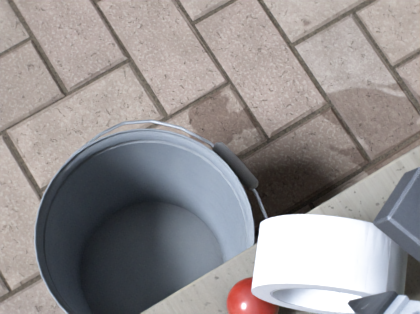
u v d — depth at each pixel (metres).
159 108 1.897
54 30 1.928
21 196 1.856
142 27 1.929
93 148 1.627
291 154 1.873
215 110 1.892
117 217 1.841
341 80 1.906
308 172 1.865
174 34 1.926
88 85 1.907
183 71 1.909
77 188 1.684
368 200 1.006
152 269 1.820
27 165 1.871
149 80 1.906
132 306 1.805
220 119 1.888
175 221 1.839
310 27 1.930
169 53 1.917
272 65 1.912
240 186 1.608
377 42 1.925
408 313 0.804
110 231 1.835
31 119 1.890
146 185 1.789
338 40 1.923
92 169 1.675
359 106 1.895
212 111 1.892
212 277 0.989
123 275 1.817
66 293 1.657
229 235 1.741
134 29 1.928
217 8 1.942
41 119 1.889
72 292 1.715
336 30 1.928
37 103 1.895
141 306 1.805
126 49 1.923
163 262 1.823
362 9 1.940
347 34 1.926
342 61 1.914
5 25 1.931
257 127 1.886
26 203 1.853
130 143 1.651
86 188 1.708
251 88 1.901
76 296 1.732
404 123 1.887
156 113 1.892
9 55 1.917
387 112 1.892
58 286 1.622
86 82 1.909
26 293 1.816
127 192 1.799
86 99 1.899
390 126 1.886
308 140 1.879
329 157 1.871
